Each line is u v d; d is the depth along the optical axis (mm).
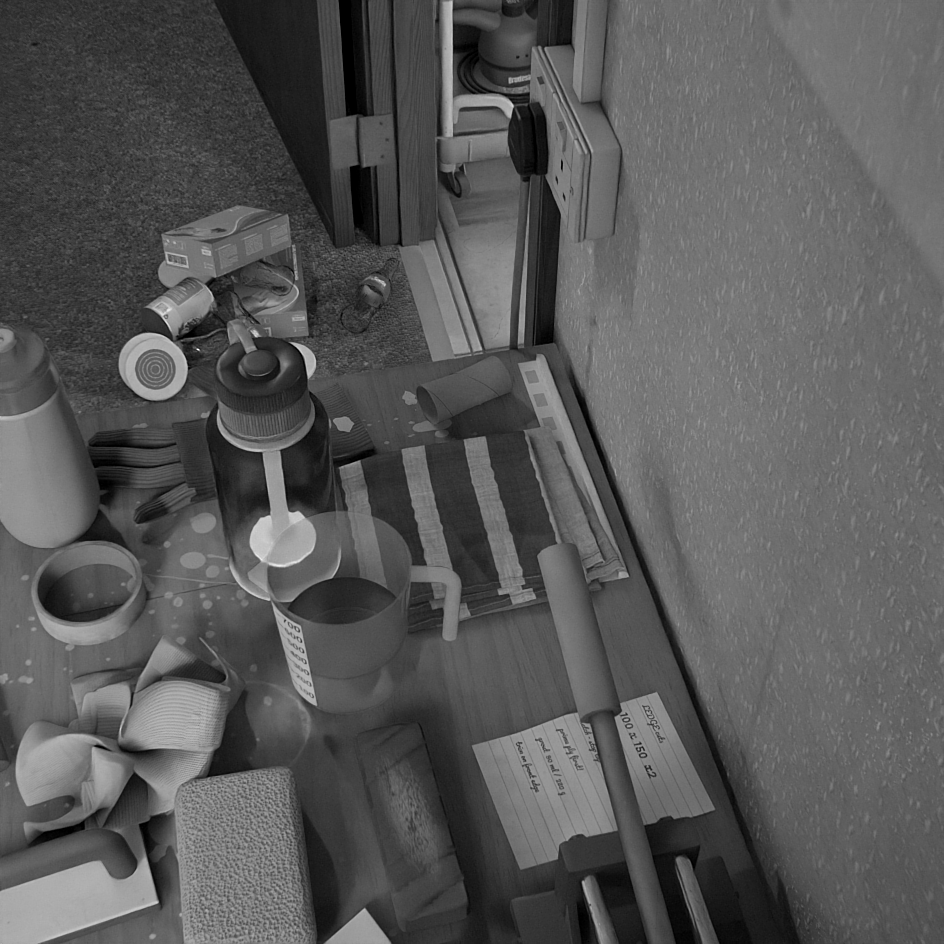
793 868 1011
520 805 1091
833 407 818
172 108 3014
